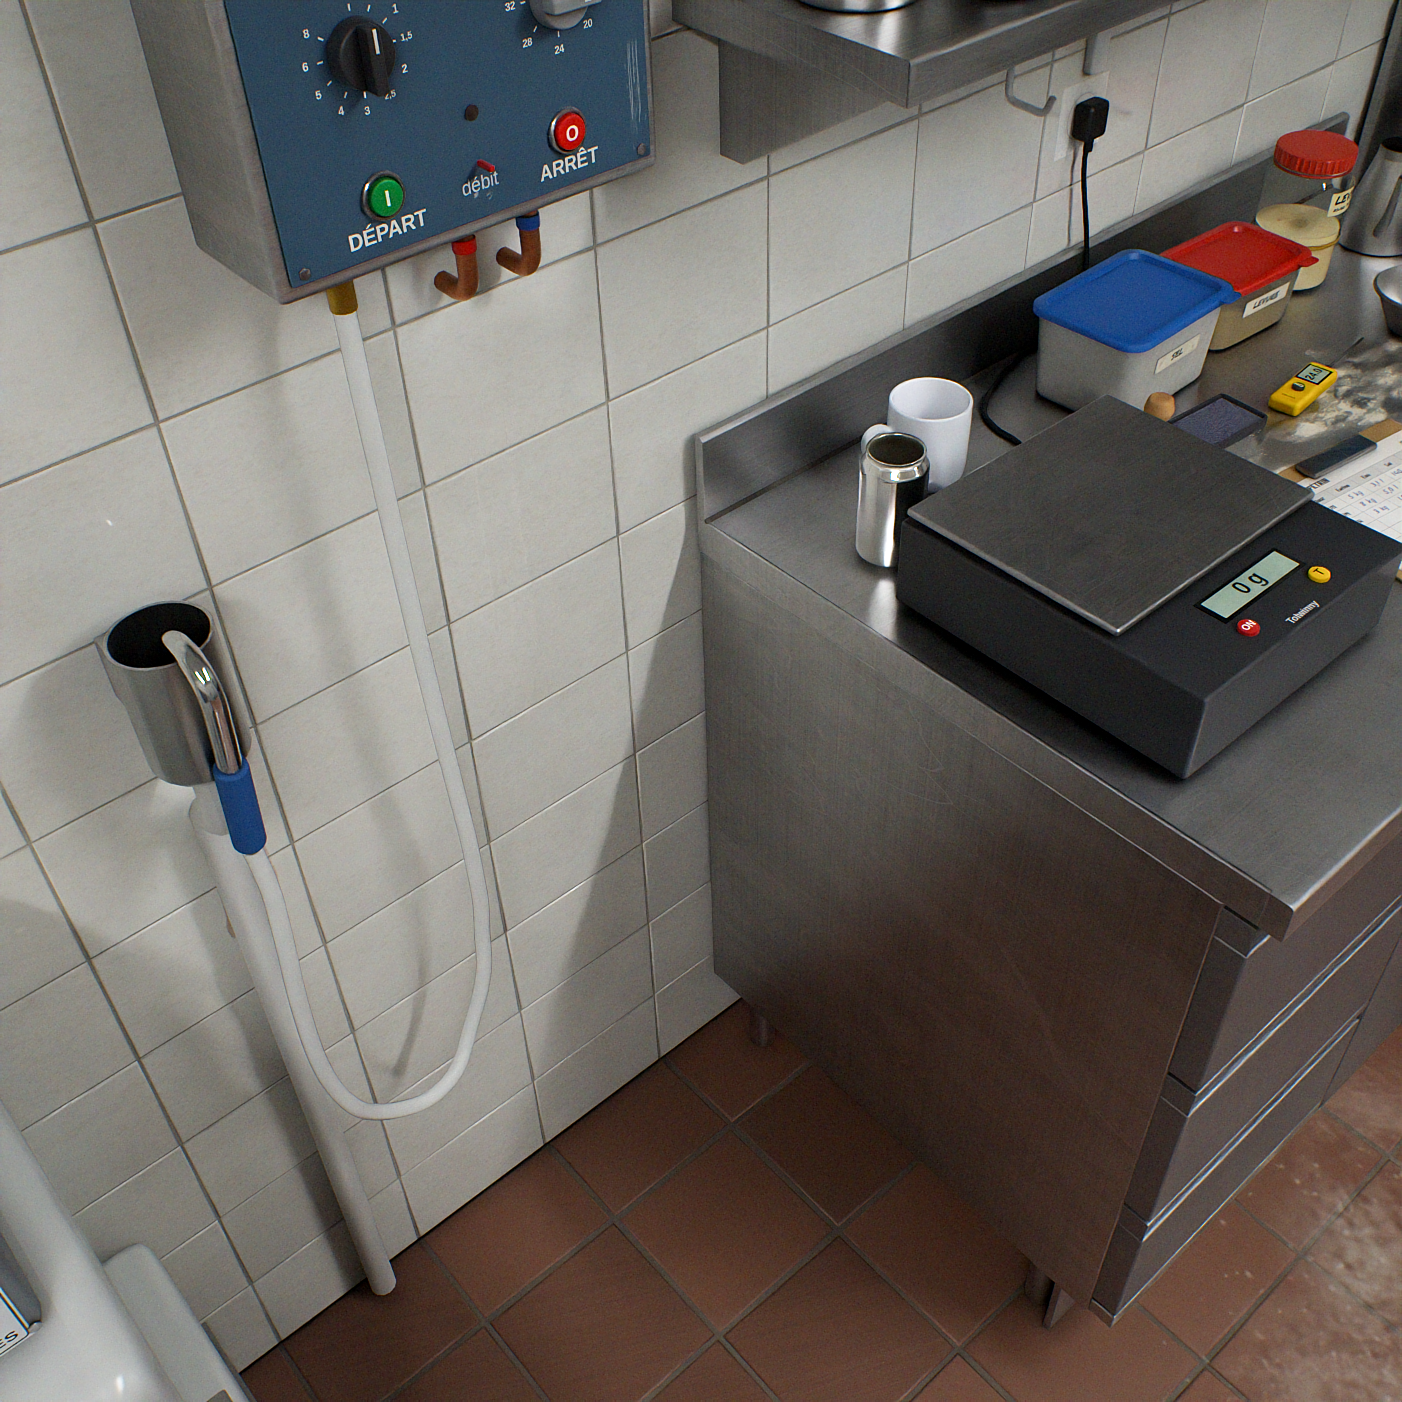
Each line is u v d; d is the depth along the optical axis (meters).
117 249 0.994
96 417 1.045
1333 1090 1.868
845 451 1.610
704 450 1.464
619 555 1.496
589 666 1.552
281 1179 1.652
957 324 1.639
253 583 1.209
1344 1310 1.818
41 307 0.980
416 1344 1.817
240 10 0.840
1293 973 1.354
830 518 1.521
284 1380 1.789
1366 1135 1.991
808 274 1.467
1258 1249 1.877
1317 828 1.195
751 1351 1.801
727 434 1.475
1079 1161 1.549
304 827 1.392
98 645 1.124
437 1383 1.782
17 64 0.896
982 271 1.658
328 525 1.230
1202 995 1.272
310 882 1.436
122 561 1.118
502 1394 1.770
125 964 1.330
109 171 0.964
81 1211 1.460
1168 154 1.788
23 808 1.172
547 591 1.450
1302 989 1.418
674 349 1.395
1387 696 1.306
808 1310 1.836
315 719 1.332
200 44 0.861
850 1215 1.927
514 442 1.321
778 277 1.440
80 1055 1.350
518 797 1.585
